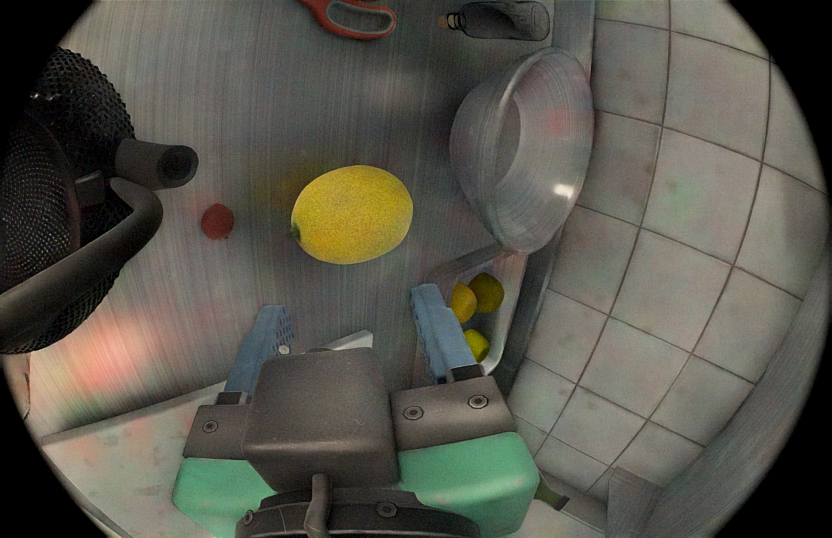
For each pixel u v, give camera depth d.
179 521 0.270
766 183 0.293
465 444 0.069
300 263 0.304
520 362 0.638
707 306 0.393
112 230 0.057
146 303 0.215
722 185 0.343
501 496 0.058
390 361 0.453
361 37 0.240
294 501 0.053
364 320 0.389
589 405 0.564
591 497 0.574
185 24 0.157
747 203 0.321
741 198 0.327
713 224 0.366
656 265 0.440
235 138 0.221
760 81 0.250
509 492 0.058
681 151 0.373
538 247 0.416
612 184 0.459
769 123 0.263
